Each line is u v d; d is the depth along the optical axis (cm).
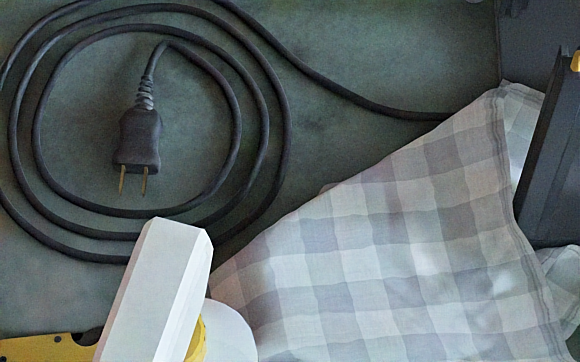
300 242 84.1
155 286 55.7
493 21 92.6
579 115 72.2
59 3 92.8
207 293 84.8
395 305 82.7
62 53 91.2
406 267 84.2
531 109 88.3
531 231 84.1
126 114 88.1
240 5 92.8
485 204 85.3
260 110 89.2
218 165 88.2
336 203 85.5
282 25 92.3
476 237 85.2
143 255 56.2
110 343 54.5
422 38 92.0
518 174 86.1
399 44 91.8
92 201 87.1
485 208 85.2
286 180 87.8
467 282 83.9
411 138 89.1
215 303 68.5
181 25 92.2
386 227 85.2
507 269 84.3
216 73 90.2
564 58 69.6
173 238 56.6
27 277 85.0
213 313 66.3
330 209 85.3
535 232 84.3
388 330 81.2
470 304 83.2
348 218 85.3
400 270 84.0
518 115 88.2
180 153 88.5
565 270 85.5
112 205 87.0
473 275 84.2
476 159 85.9
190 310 56.7
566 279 85.3
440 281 83.9
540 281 83.6
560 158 76.2
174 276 55.9
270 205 86.9
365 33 92.1
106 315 84.1
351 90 90.4
